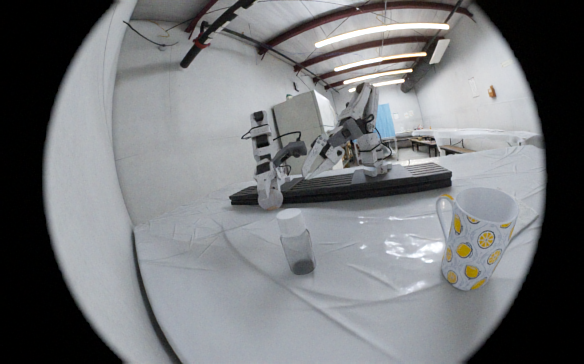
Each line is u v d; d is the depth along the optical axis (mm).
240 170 1796
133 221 701
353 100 353
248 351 72
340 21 1685
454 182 263
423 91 4227
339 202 387
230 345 76
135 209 735
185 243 314
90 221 63
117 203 333
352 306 112
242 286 170
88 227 53
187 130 1213
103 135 238
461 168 316
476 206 89
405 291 102
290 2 1144
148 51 664
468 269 56
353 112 319
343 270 168
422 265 122
